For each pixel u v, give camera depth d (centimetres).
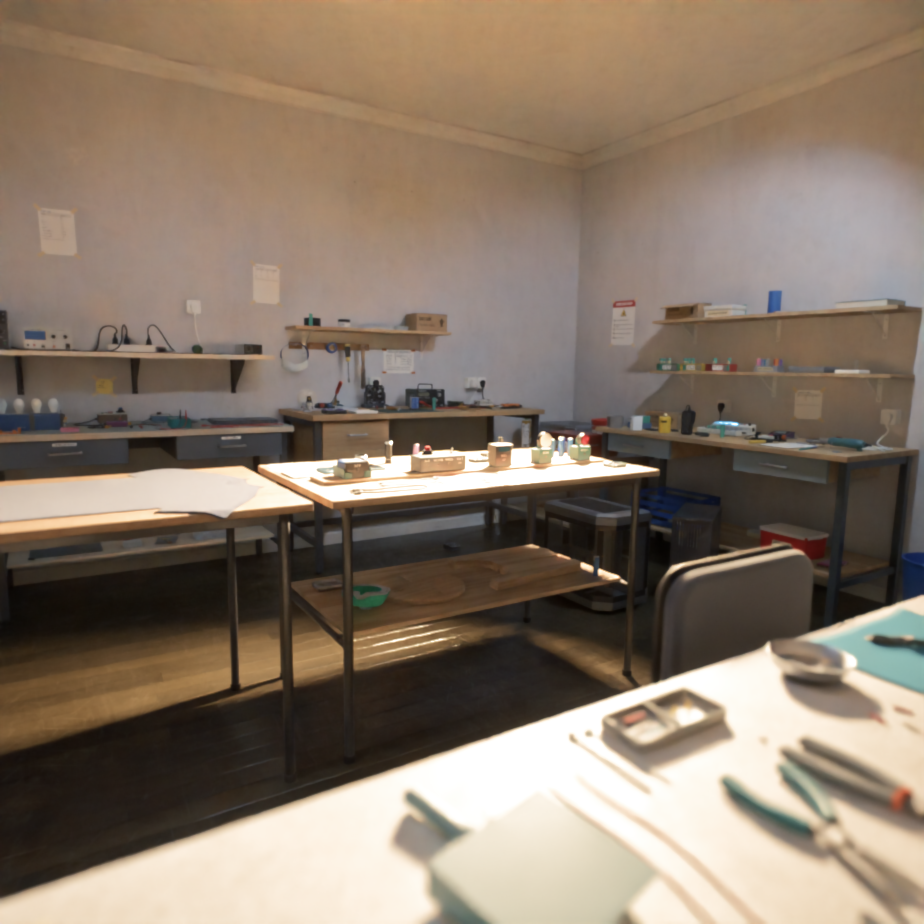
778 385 367.6
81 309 335.0
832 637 92.9
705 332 405.7
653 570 375.2
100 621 289.9
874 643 91.1
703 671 82.3
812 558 319.6
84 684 233.1
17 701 220.8
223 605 311.2
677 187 416.5
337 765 188.0
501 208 455.4
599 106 388.5
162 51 327.8
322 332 401.1
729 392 394.1
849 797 58.3
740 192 379.9
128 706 218.6
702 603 98.4
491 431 466.4
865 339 327.5
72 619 291.7
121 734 202.1
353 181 399.3
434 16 291.3
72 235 329.0
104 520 147.6
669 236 424.1
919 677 81.1
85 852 153.3
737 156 380.1
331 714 215.4
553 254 483.1
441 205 431.6
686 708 71.8
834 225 336.7
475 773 60.9
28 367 326.5
